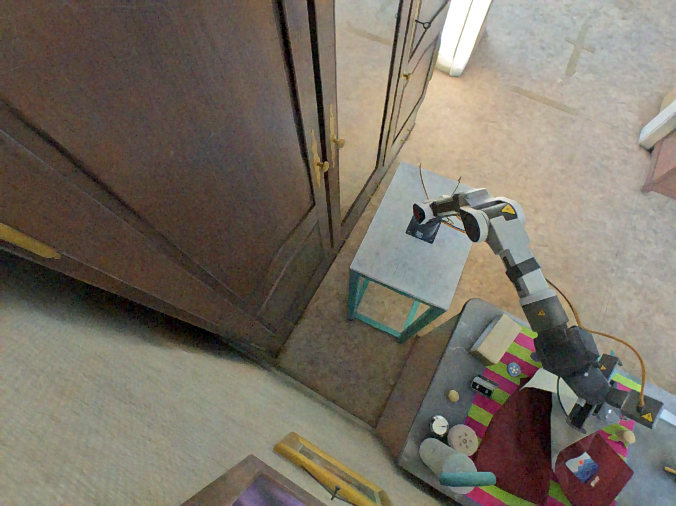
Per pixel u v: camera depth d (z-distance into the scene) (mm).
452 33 2194
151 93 378
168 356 628
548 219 2001
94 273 450
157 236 502
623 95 2326
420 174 1113
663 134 2046
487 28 2581
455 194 728
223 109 493
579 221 1993
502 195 2064
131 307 967
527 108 2300
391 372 1713
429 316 1091
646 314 1794
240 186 629
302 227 1049
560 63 2441
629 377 887
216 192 571
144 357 523
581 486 796
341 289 1871
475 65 2448
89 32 297
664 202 2028
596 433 837
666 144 2003
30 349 317
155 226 481
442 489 806
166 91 394
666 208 2014
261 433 490
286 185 806
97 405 287
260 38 494
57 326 427
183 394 455
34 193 316
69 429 231
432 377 908
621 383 881
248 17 454
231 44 449
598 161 2139
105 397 310
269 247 889
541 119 2264
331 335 1783
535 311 565
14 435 195
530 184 2088
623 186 2072
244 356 1528
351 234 1989
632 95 2324
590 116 2264
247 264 815
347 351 1753
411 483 815
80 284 843
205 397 503
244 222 706
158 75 375
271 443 470
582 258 1912
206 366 751
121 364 427
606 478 804
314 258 1362
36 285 571
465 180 2106
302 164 849
